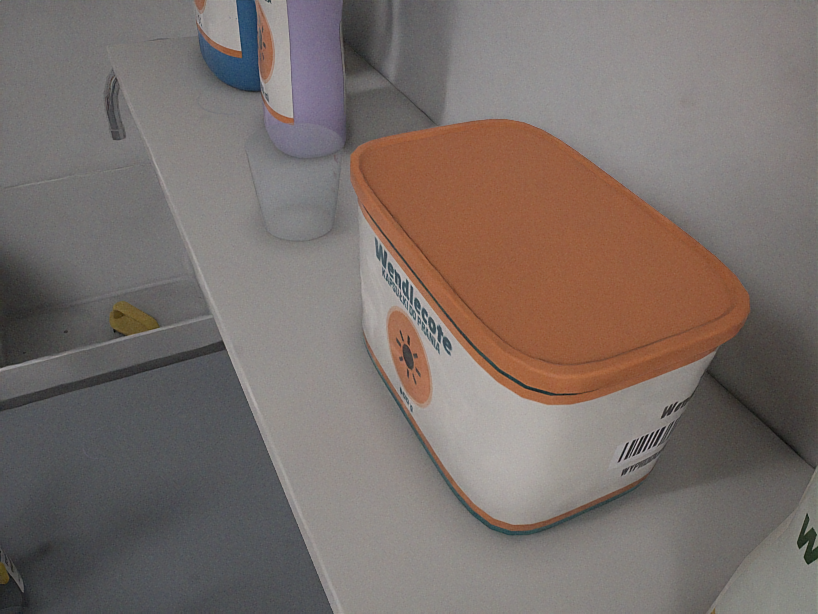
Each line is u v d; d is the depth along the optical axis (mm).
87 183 1480
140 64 709
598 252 295
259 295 439
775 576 213
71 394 1017
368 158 348
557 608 292
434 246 293
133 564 821
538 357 245
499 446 279
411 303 311
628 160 427
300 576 820
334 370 392
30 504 876
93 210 1518
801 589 202
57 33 1337
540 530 317
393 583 297
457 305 262
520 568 305
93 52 1385
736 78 343
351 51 764
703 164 375
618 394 261
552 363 242
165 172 548
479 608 291
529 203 323
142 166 1512
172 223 1618
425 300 294
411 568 303
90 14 1342
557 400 250
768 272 355
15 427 966
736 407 385
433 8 596
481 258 288
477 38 546
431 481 338
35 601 782
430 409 326
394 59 692
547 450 271
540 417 257
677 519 328
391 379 370
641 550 315
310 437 355
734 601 234
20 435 956
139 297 1646
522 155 359
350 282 453
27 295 1559
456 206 318
